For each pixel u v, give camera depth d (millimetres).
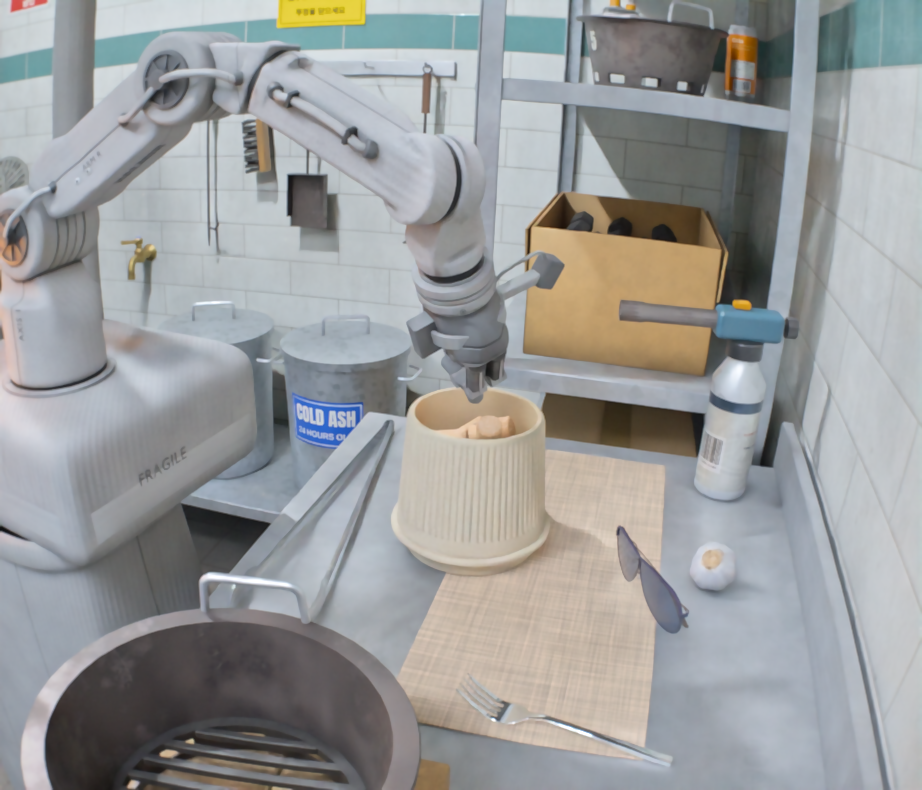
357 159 502
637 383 1092
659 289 1097
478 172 502
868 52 776
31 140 2240
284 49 512
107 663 452
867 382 752
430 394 837
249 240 2199
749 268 1816
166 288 2324
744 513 932
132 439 660
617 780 550
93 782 415
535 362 1148
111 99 543
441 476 759
